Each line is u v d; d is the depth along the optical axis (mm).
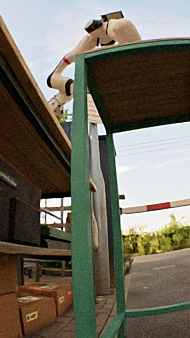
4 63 411
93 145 1815
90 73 513
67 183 1236
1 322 341
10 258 491
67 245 975
